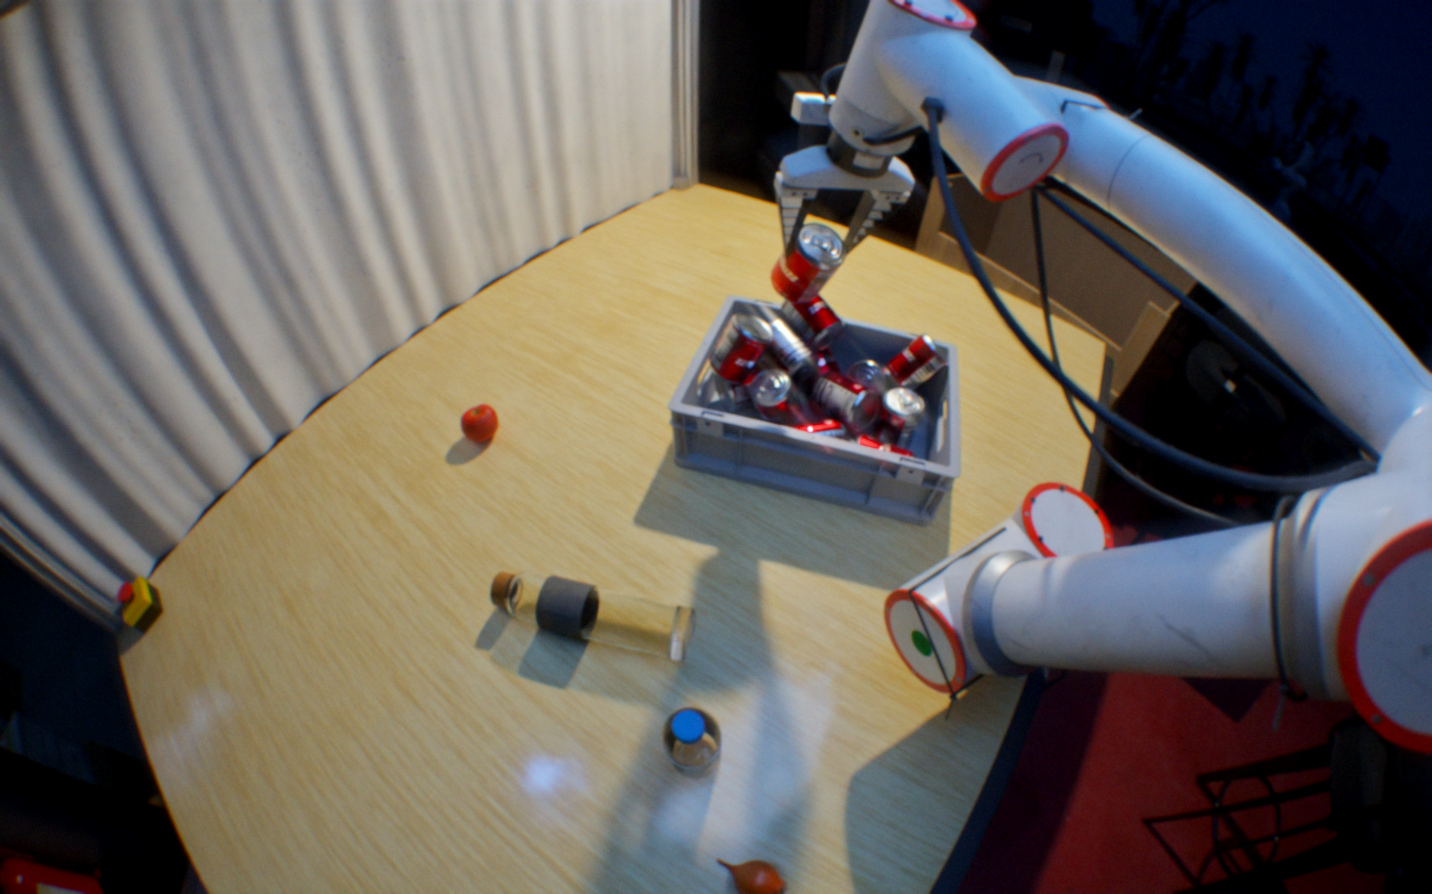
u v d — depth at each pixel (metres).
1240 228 0.213
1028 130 0.248
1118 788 1.191
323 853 0.418
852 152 0.398
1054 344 0.378
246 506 0.705
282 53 0.432
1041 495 0.514
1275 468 2.055
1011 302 1.142
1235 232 0.216
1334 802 0.510
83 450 0.414
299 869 0.397
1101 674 1.418
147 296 0.448
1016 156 0.267
